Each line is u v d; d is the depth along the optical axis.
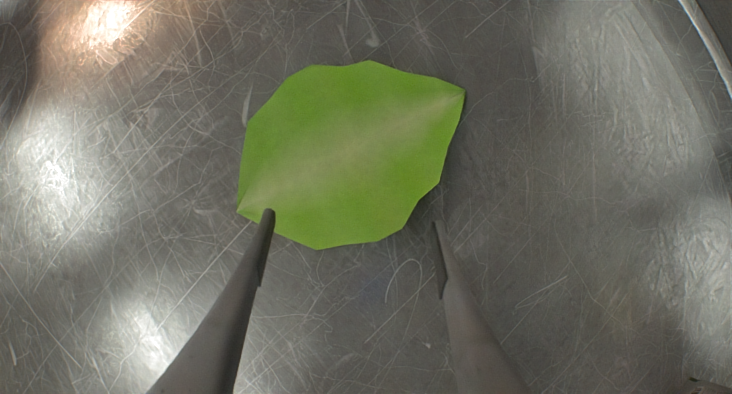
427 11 0.265
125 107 0.244
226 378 0.111
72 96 0.240
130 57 0.246
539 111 0.268
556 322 0.263
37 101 0.237
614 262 0.269
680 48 0.263
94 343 0.234
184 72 0.249
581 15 0.277
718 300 0.281
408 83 0.253
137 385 0.236
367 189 0.247
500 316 0.259
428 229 0.258
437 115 0.257
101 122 0.242
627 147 0.274
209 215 0.247
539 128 0.268
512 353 0.259
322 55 0.257
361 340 0.251
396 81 0.251
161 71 0.247
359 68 0.246
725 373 0.282
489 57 0.267
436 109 0.258
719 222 0.283
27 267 0.231
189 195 0.246
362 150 0.253
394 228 0.241
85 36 0.243
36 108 0.237
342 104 0.247
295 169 0.249
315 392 0.247
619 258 0.269
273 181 0.247
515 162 0.265
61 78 0.240
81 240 0.237
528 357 0.260
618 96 0.276
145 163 0.244
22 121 0.235
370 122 0.252
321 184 0.249
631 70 0.279
